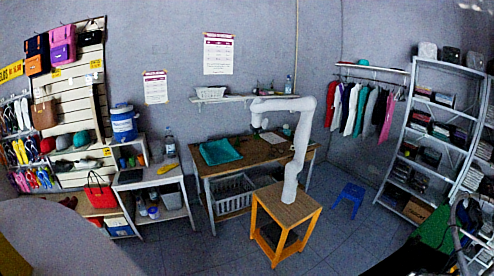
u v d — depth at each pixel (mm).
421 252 225
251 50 1614
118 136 1069
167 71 1304
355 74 2178
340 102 2092
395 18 1323
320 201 1935
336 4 1949
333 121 2177
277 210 1016
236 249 1306
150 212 1253
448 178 822
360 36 1918
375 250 1084
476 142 524
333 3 1915
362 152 2257
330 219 1621
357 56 2067
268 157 1425
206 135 1689
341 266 1027
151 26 1093
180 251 1208
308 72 2080
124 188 1016
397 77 1574
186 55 1338
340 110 2155
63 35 590
